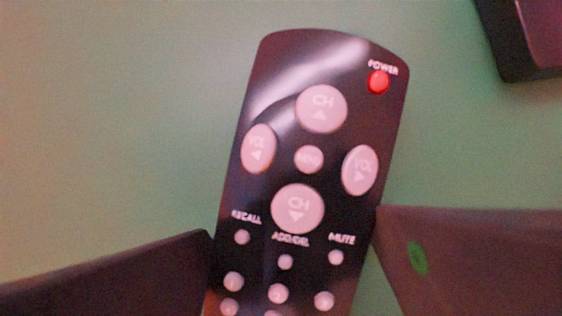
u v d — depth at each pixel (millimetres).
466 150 91
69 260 94
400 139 91
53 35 87
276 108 67
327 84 67
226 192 70
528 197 92
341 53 66
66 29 87
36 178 92
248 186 69
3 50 87
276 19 88
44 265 94
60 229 93
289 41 67
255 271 69
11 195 92
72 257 94
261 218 69
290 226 66
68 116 90
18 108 89
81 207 92
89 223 93
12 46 87
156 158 91
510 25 73
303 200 65
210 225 93
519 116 90
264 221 69
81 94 89
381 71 65
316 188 67
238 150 69
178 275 58
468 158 91
